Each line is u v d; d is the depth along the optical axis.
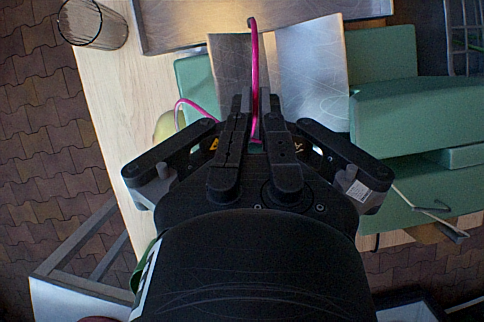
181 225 0.074
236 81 0.256
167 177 0.125
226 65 0.246
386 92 0.180
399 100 0.159
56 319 0.579
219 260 0.060
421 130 0.164
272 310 0.050
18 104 1.329
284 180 0.101
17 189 1.474
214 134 0.147
